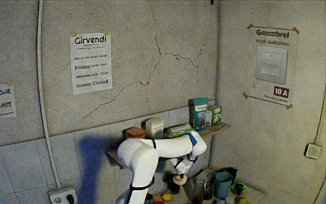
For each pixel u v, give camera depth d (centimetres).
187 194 141.5
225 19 146.2
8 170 73.6
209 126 147.0
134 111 117.8
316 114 103.7
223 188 130.5
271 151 131.7
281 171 125.7
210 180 151.2
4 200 71.6
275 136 128.6
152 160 56.7
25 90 77.0
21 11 67.7
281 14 111.8
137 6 105.1
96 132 103.5
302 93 110.3
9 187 73.9
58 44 83.3
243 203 119.8
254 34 130.5
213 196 137.8
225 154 164.1
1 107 69.9
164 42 121.8
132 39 107.8
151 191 138.0
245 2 130.3
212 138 172.9
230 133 158.3
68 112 92.8
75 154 97.5
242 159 151.6
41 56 79.2
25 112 78.5
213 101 162.3
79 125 97.7
